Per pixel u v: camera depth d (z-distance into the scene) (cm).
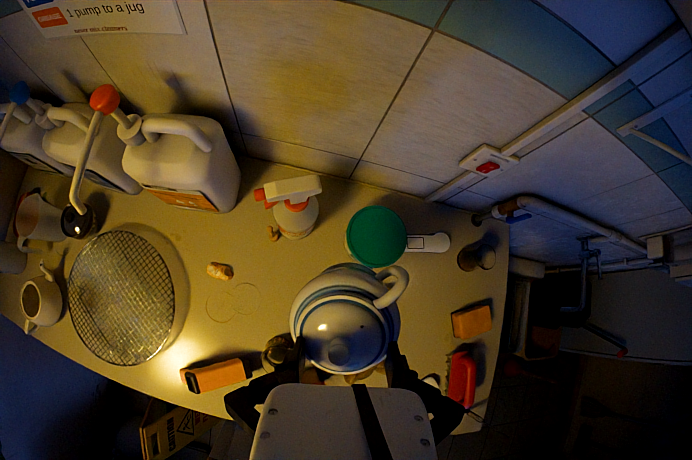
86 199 52.4
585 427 123.3
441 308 61.9
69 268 48.0
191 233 56.1
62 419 62.0
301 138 50.2
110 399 101.6
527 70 23.7
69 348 43.6
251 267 56.9
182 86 37.8
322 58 29.9
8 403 35.9
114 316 44.9
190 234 56.0
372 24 23.8
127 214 54.0
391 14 22.3
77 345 44.4
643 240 54.2
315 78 33.6
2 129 21.8
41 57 26.9
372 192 65.4
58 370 66.4
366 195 64.9
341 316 21.4
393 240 54.7
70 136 33.6
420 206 66.8
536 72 23.4
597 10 13.3
